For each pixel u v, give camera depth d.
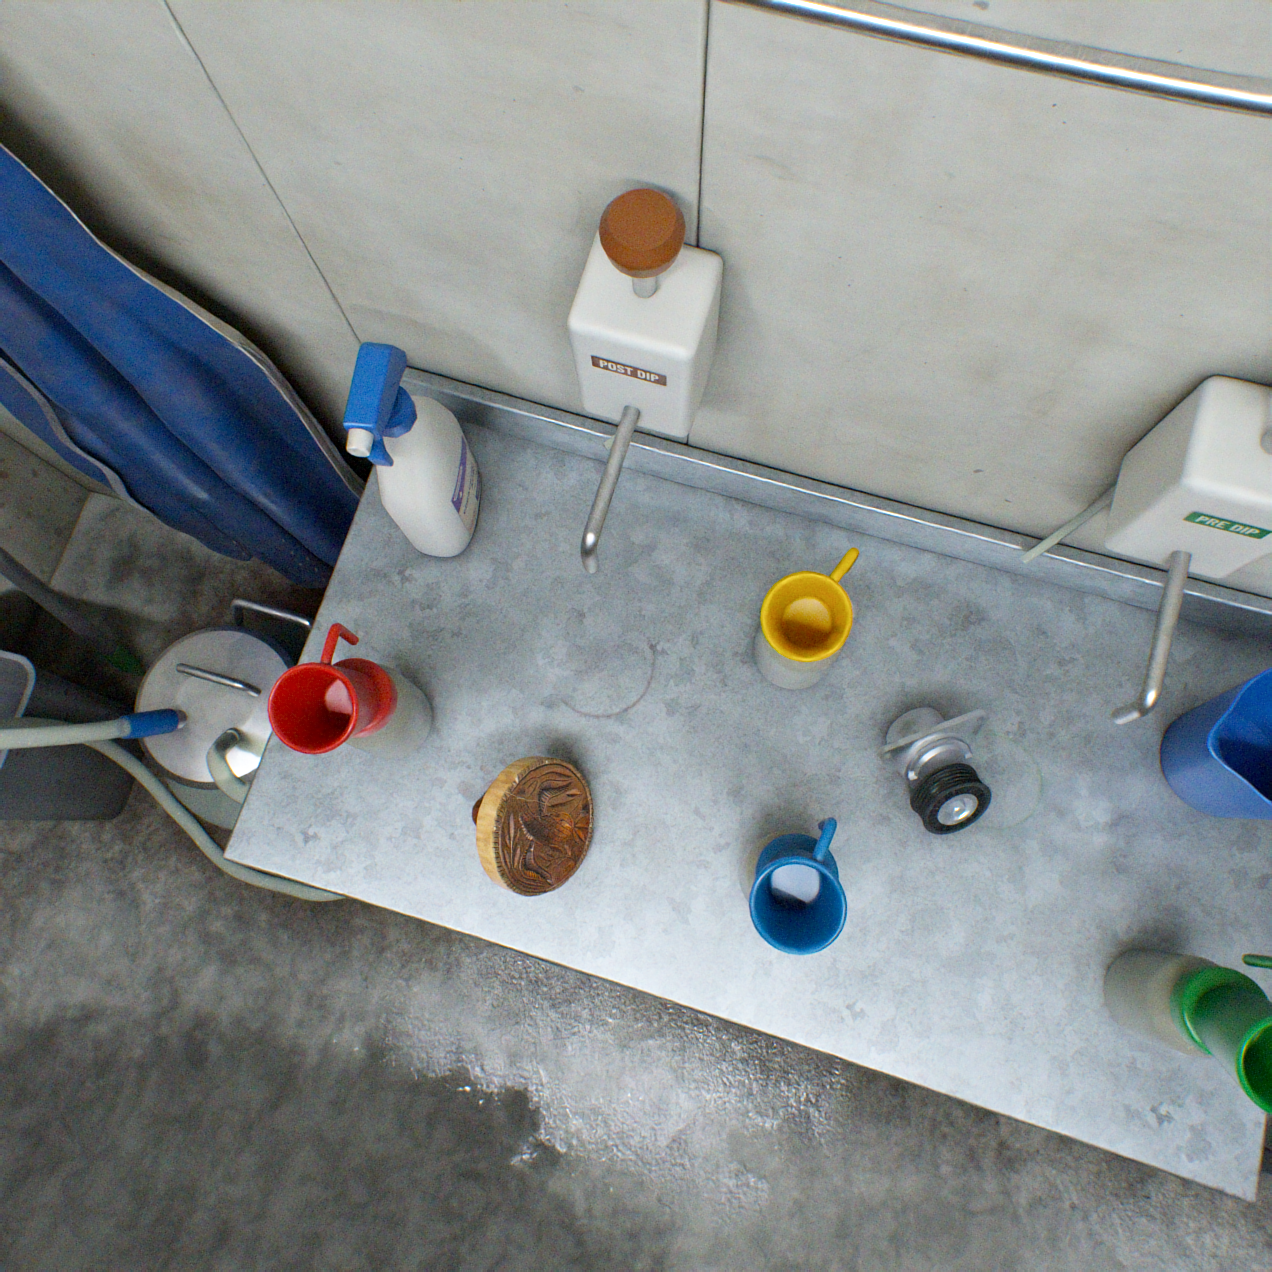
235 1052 1.750
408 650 0.960
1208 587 0.890
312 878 0.918
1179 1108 0.860
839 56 0.486
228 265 0.883
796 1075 1.716
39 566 1.891
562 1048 1.735
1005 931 0.892
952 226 0.570
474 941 1.775
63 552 1.944
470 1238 1.680
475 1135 1.711
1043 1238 1.658
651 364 0.649
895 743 0.860
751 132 0.547
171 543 1.944
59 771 1.608
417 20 0.546
